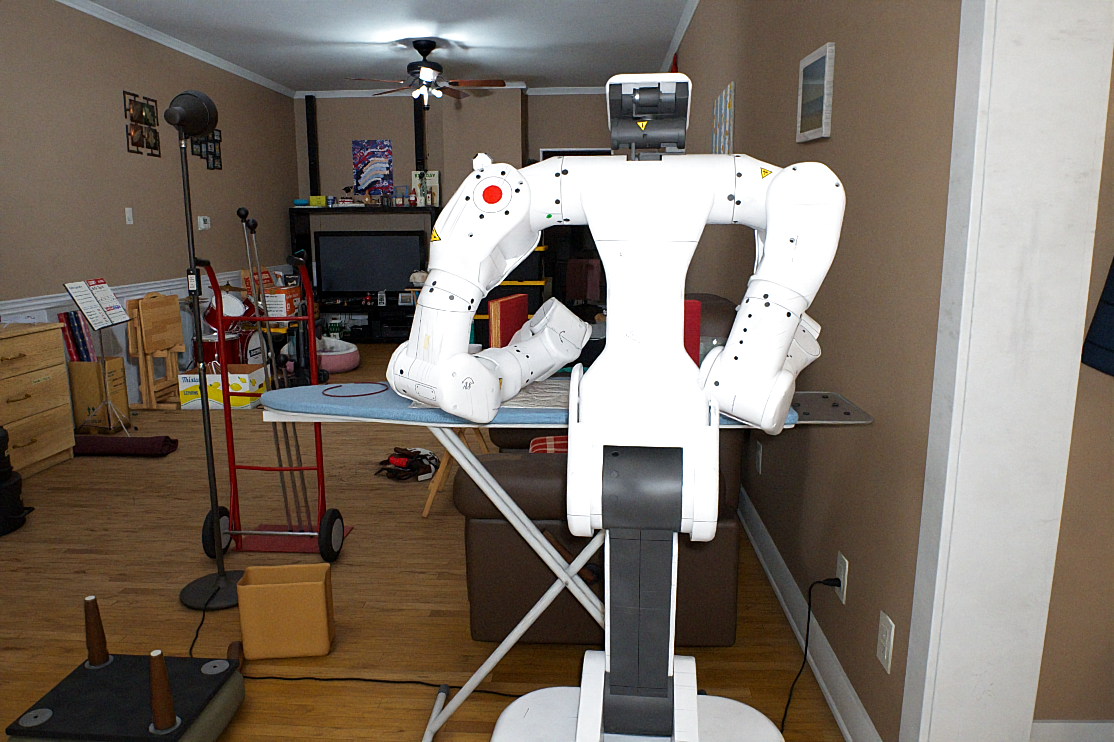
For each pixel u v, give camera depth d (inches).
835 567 81.13
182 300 231.07
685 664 51.59
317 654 88.70
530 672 85.68
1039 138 49.04
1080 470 64.74
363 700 80.52
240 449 172.87
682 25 221.45
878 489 68.84
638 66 284.32
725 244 153.40
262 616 87.17
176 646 90.80
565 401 64.15
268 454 169.00
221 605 99.64
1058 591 66.82
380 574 110.22
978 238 50.61
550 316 53.97
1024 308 51.07
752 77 126.19
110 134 206.28
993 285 50.91
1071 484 65.01
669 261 43.40
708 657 88.41
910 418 61.82
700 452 43.22
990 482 53.38
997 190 49.78
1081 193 49.51
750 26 127.66
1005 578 54.60
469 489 81.80
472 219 43.12
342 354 262.97
